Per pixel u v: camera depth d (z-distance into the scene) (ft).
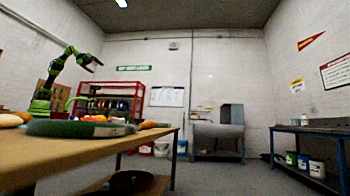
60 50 8.902
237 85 10.646
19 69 6.609
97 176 5.074
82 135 1.072
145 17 11.223
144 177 3.855
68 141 0.938
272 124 9.568
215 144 8.869
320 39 5.712
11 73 6.273
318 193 4.069
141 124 2.770
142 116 10.792
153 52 12.288
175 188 4.567
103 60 12.698
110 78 12.057
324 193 4.047
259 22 11.038
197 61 11.569
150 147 9.202
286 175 5.779
